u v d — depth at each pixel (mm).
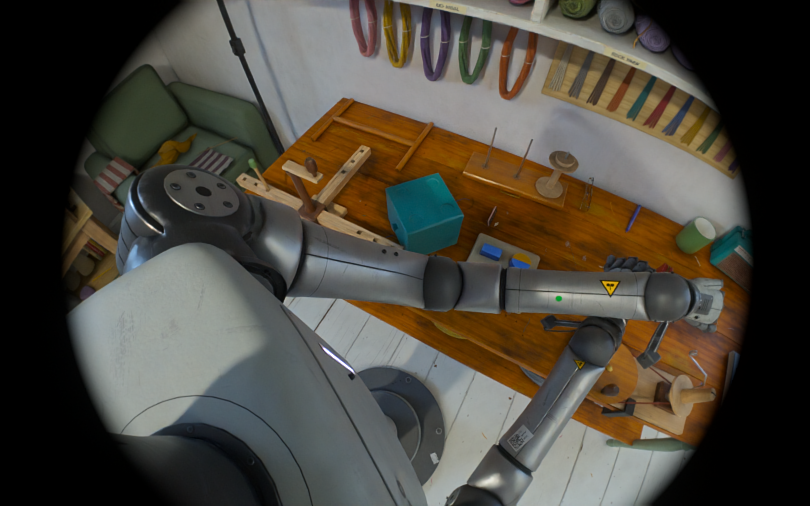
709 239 729
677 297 351
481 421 1271
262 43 1136
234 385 116
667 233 847
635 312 379
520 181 910
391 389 1295
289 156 1007
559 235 845
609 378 624
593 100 734
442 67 852
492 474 416
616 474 1138
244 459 102
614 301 385
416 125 1073
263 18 1023
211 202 235
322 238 320
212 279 140
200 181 243
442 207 727
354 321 1490
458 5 497
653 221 868
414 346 1429
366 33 908
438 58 809
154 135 1422
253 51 1196
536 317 733
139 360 120
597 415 1089
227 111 1390
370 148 1018
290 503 97
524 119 900
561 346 698
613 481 1125
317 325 1484
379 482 125
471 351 1221
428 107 1041
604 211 886
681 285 356
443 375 1366
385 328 1472
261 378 118
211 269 144
